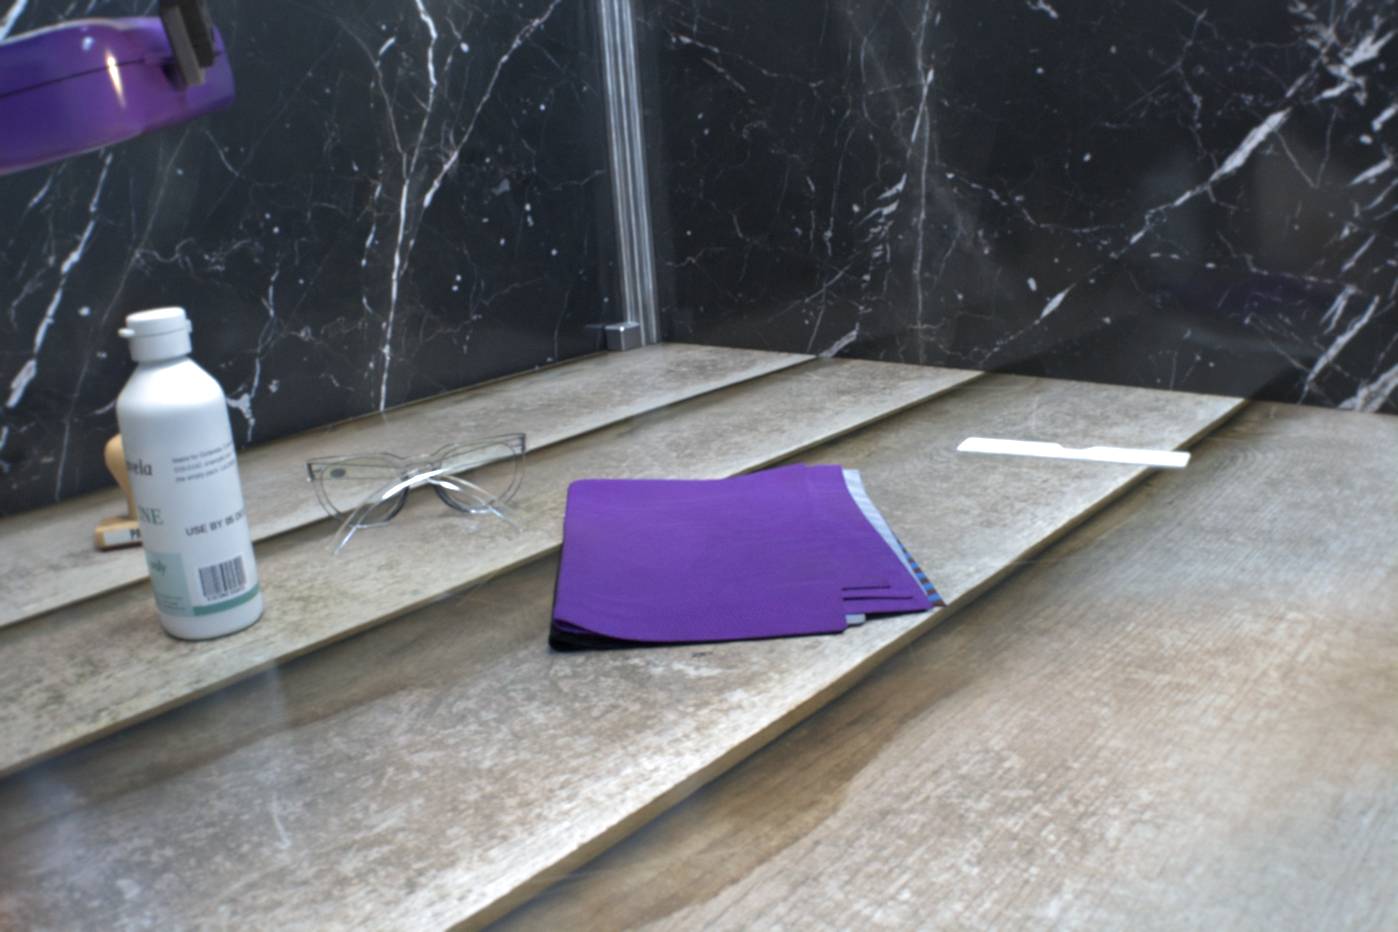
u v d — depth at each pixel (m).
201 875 0.397
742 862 0.393
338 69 1.023
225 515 0.596
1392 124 0.805
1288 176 0.866
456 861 0.403
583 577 0.597
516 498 0.811
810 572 0.610
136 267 0.909
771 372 1.149
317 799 0.446
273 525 0.788
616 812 0.428
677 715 0.498
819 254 1.176
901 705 0.492
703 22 1.193
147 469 0.575
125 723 0.514
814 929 0.356
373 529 0.766
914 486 0.777
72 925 0.369
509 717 0.505
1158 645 0.525
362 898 0.383
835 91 1.114
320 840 0.418
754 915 0.365
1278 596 0.563
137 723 0.513
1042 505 0.722
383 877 0.395
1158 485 0.742
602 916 0.369
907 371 1.113
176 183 0.925
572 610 0.566
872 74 1.083
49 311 0.860
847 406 0.998
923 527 0.700
